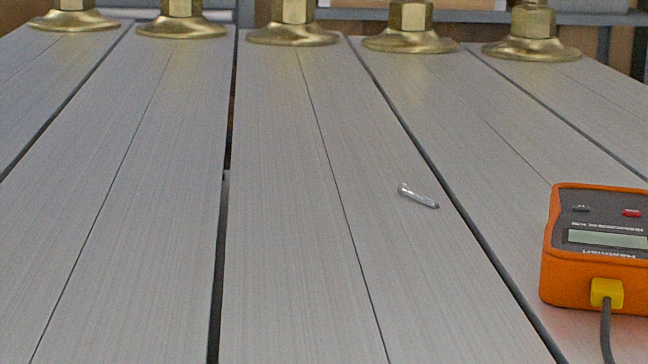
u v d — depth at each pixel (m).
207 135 0.933
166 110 1.032
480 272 0.615
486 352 0.507
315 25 1.531
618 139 0.970
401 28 1.481
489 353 0.506
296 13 1.514
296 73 1.265
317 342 0.512
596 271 0.554
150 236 0.659
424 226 0.697
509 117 1.052
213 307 1.180
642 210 0.647
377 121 1.013
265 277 0.596
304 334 0.521
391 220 0.707
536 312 0.558
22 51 1.363
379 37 1.497
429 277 0.604
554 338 0.526
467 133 0.975
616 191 0.687
